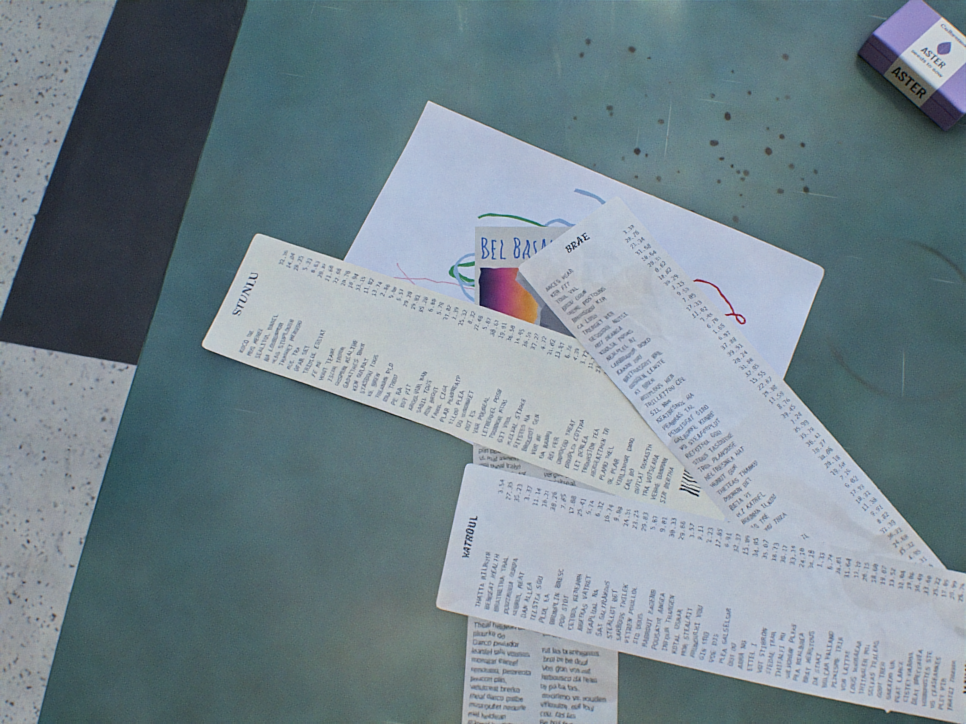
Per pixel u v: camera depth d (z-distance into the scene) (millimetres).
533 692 308
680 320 348
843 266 357
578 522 325
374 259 358
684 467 331
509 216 363
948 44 369
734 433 334
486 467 331
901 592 317
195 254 360
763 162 372
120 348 1280
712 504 327
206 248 360
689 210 365
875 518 326
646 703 307
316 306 351
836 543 323
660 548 322
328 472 332
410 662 312
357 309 351
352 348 346
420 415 338
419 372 343
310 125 378
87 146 1380
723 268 356
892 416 338
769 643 313
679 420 336
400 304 351
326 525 326
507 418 336
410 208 365
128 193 1355
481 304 351
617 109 380
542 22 393
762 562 320
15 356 1281
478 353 344
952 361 345
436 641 314
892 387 342
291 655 312
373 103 381
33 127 1398
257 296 353
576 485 329
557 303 350
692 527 324
